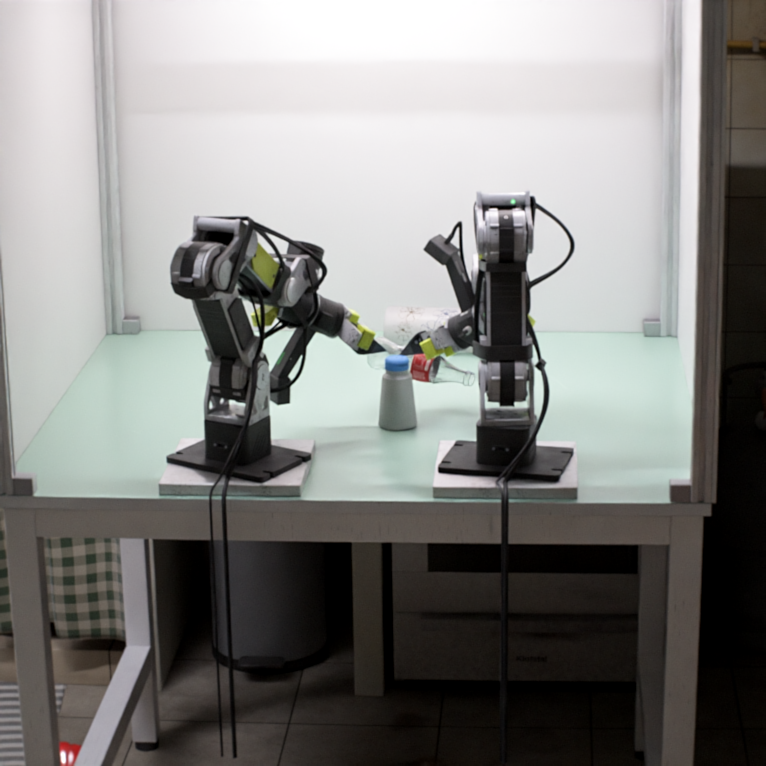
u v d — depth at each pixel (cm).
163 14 384.8
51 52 351.1
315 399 359.4
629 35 379.5
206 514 316.2
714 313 300.7
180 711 438.5
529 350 315.4
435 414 350.6
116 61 387.9
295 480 315.8
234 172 392.2
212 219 311.4
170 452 334.6
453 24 381.4
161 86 388.6
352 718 434.5
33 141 339.8
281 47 384.9
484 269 314.7
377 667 442.2
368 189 391.2
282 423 347.5
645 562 401.7
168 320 401.2
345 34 383.4
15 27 326.2
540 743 421.9
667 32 375.8
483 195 319.6
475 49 382.4
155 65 387.6
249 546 447.5
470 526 313.6
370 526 314.8
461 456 322.0
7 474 315.8
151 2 384.3
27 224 336.7
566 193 388.6
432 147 388.1
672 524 311.2
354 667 442.9
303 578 452.2
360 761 416.1
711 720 429.5
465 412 351.4
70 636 443.4
